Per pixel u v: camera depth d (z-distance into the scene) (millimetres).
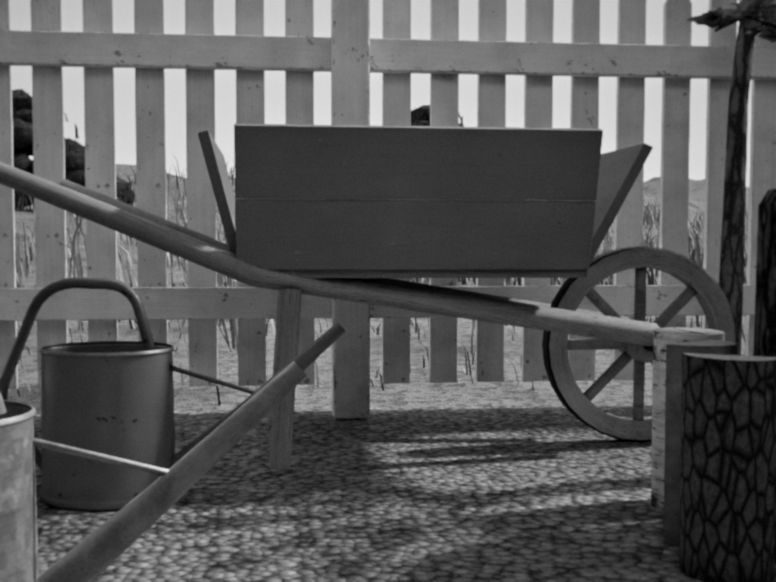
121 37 2206
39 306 1566
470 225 1712
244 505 1528
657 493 1512
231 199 1906
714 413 1175
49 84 2236
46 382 1516
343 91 2185
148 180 2272
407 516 1469
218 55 2231
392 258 1717
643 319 1990
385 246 1709
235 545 1331
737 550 1175
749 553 1176
